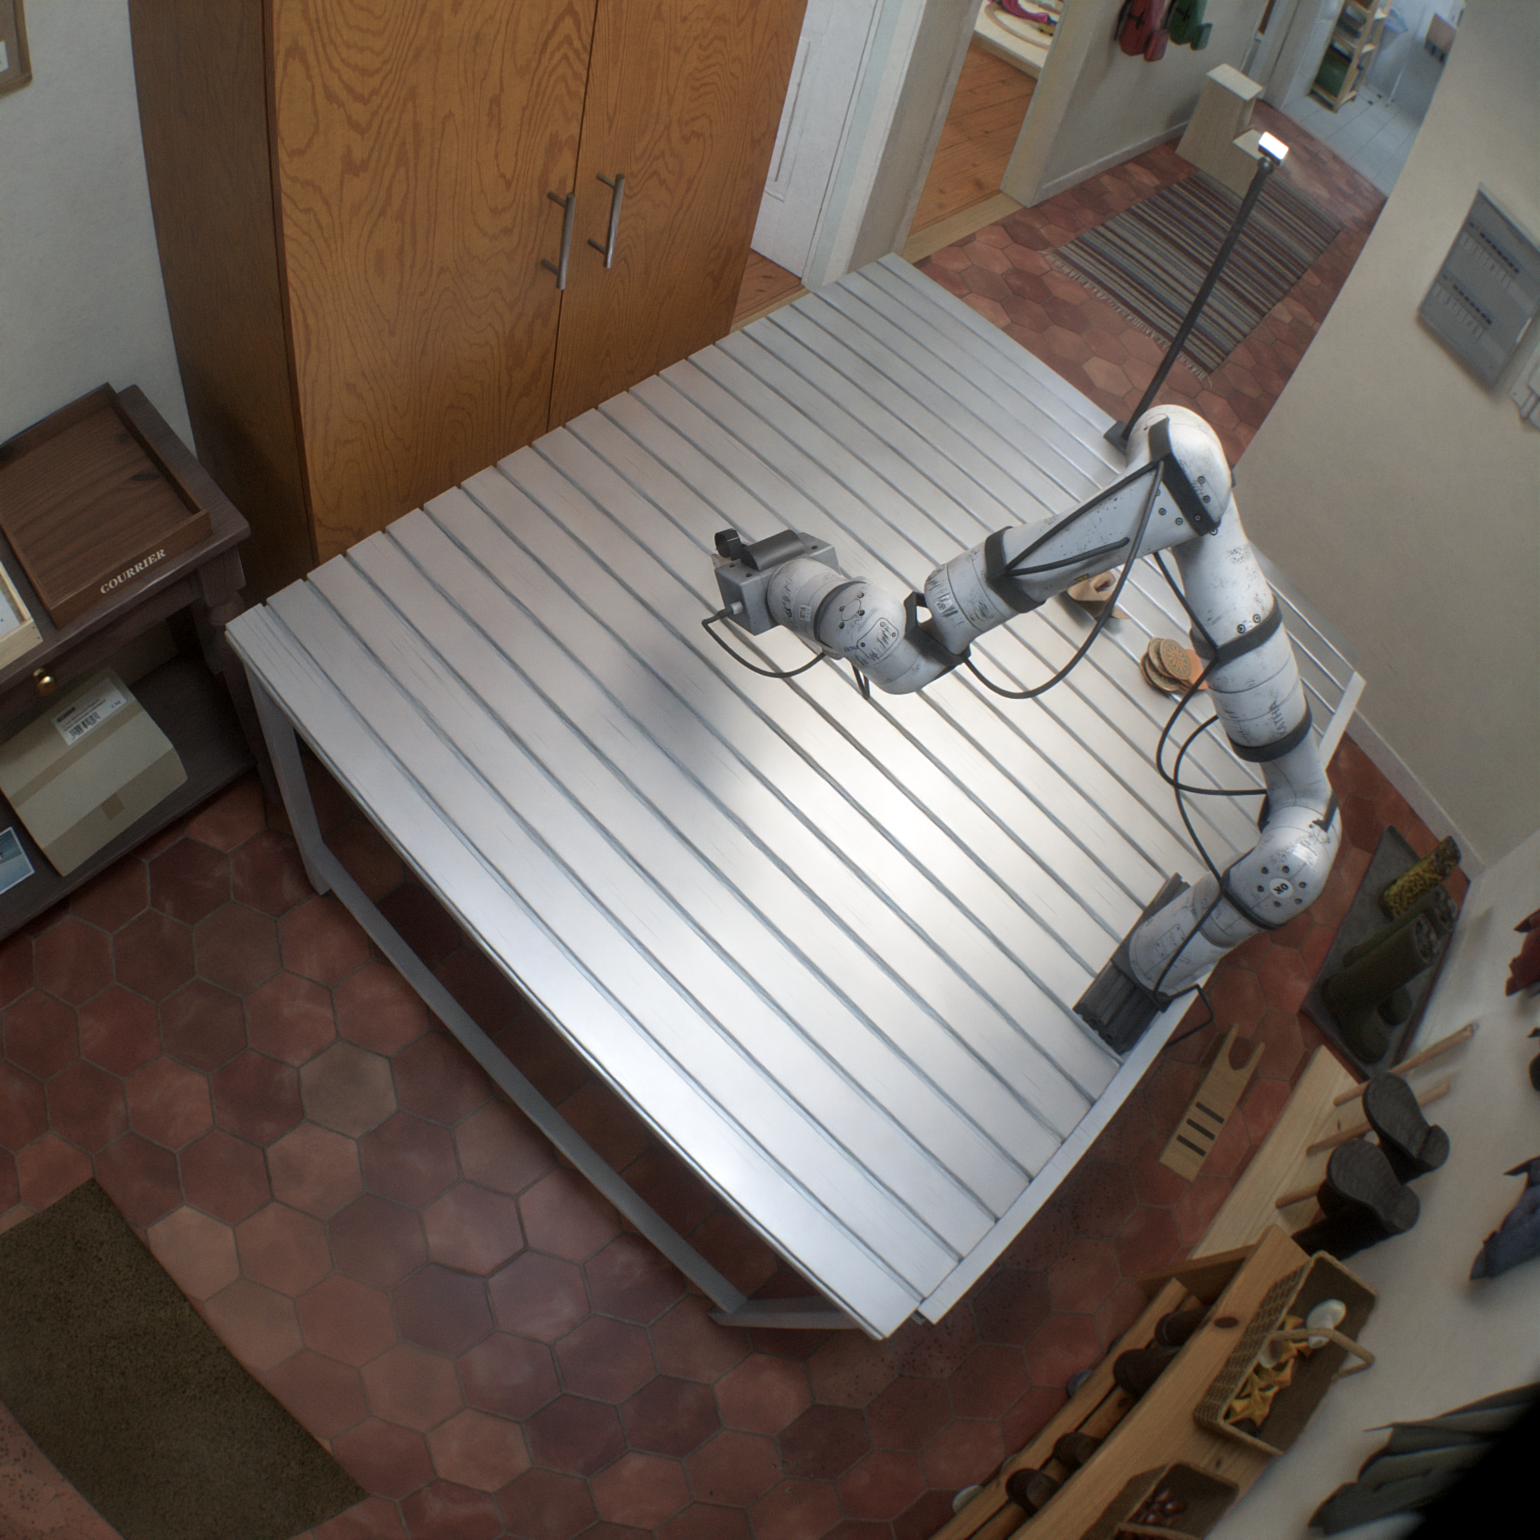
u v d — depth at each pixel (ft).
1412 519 6.679
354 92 3.316
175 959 6.170
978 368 5.725
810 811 4.138
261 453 4.926
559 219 4.566
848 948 3.840
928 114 8.831
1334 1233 4.428
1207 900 3.296
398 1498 4.433
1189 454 2.499
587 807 4.057
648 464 5.026
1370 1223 4.115
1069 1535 3.263
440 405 4.923
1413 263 5.623
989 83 14.052
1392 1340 3.392
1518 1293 2.476
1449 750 7.163
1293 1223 5.504
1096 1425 4.451
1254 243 12.754
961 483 5.201
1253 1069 6.095
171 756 5.861
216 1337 4.836
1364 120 18.838
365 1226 5.426
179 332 5.010
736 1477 4.687
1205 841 4.215
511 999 6.315
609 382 5.797
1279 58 16.108
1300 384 7.040
